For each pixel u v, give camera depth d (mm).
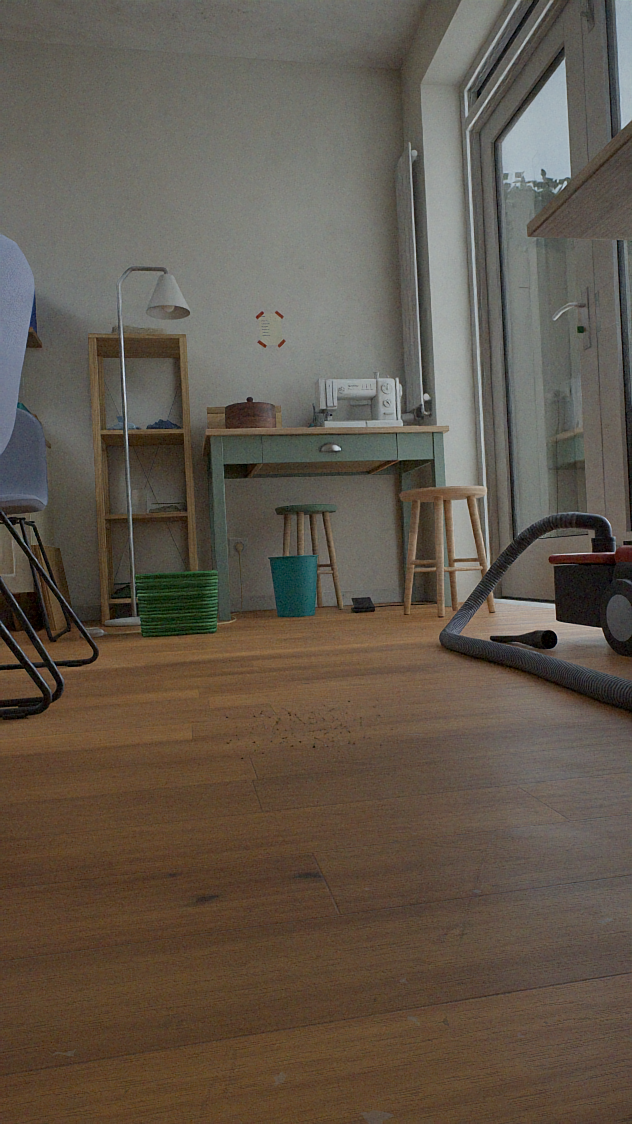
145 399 3332
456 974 360
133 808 637
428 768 715
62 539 3262
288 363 3450
